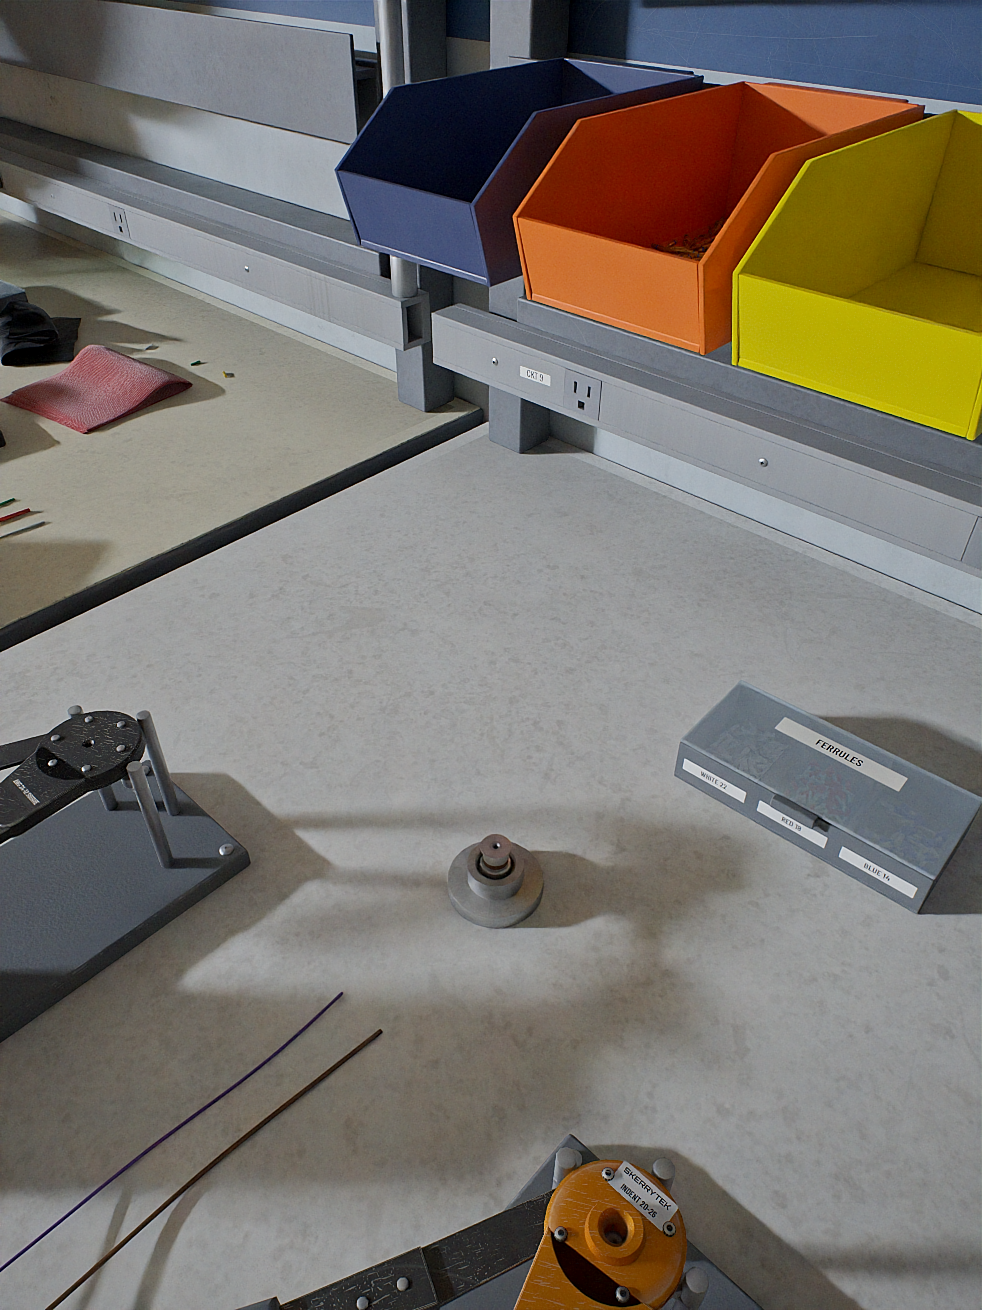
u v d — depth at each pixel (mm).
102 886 455
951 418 351
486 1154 371
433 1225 351
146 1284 336
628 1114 383
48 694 579
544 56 639
